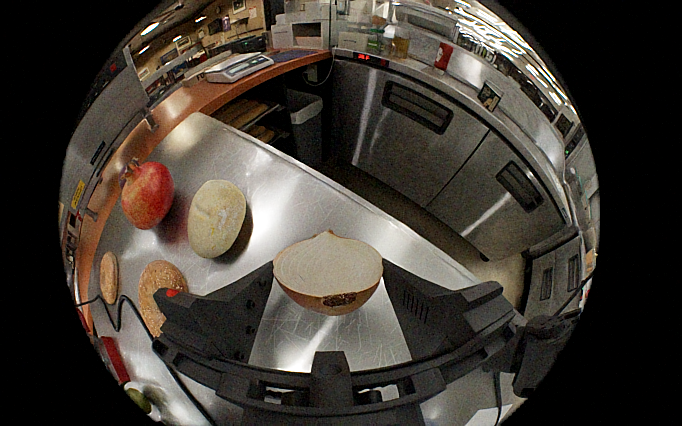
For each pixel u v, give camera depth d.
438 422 0.057
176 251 0.156
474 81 0.450
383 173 1.056
